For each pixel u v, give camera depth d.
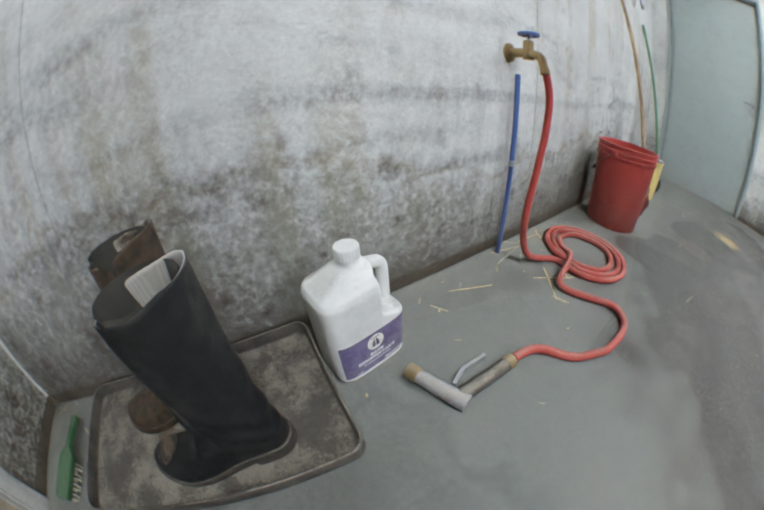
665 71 1.272
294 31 0.340
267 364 0.515
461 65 0.522
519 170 0.792
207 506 0.233
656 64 1.320
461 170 0.661
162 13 0.212
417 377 0.475
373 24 0.394
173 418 0.352
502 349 0.542
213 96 0.326
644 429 0.296
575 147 0.948
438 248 0.743
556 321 0.589
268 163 0.424
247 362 0.515
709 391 0.278
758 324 0.319
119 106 0.242
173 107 0.298
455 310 0.657
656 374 0.387
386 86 0.467
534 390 0.444
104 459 0.221
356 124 0.475
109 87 0.217
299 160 0.451
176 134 0.319
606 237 0.907
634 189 0.814
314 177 0.480
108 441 0.261
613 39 0.822
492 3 0.474
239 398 0.252
